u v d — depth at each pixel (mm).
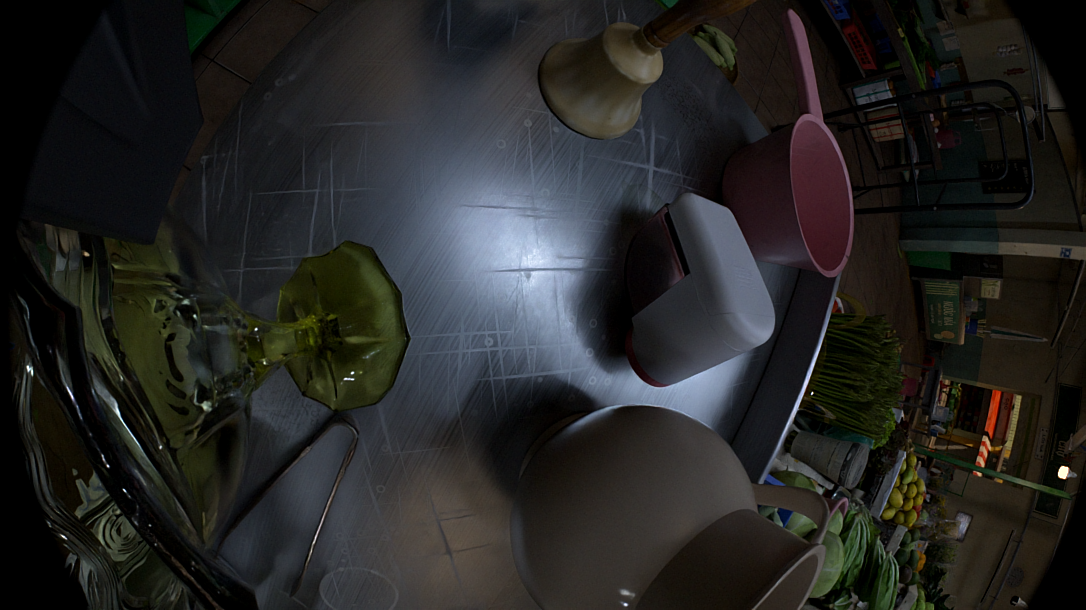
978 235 1889
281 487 157
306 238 155
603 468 140
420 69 166
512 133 195
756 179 229
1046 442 1778
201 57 505
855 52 1584
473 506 211
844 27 1476
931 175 2569
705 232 175
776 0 1526
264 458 152
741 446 306
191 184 119
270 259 147
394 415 185
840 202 257
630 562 113
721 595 87
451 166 183
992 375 3171
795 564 84
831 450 841
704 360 184
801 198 291
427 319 188
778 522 484
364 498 180
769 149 218
